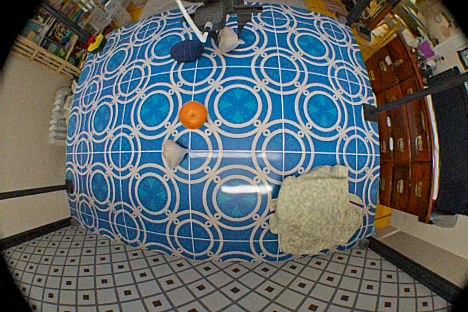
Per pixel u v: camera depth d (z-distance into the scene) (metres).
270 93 0.388
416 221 0.876
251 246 0.388
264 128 0.388
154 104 0.388
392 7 0.553
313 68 0.388
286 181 0.343
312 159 0.388
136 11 1.299
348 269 0.288
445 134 0.400
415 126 0.679
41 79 0.445
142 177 0.388
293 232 0.365
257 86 0.388
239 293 0.262
